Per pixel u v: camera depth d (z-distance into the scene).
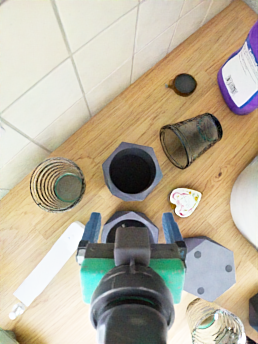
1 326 0.402
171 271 0.166
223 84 0.450
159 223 0.437
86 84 0.328
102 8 0.222
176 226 0.235
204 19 0.463
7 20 0.158
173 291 0.171
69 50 0.244
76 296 0.415
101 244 0.196
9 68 0.198
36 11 0.170
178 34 0.429
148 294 0.144
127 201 0.439
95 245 0.195
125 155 0.437
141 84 0.468
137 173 0.434
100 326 0.131
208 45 0.485
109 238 0.418
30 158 0.385
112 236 0.419
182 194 0.415
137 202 0.440
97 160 0.446
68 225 0.429
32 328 0.404
